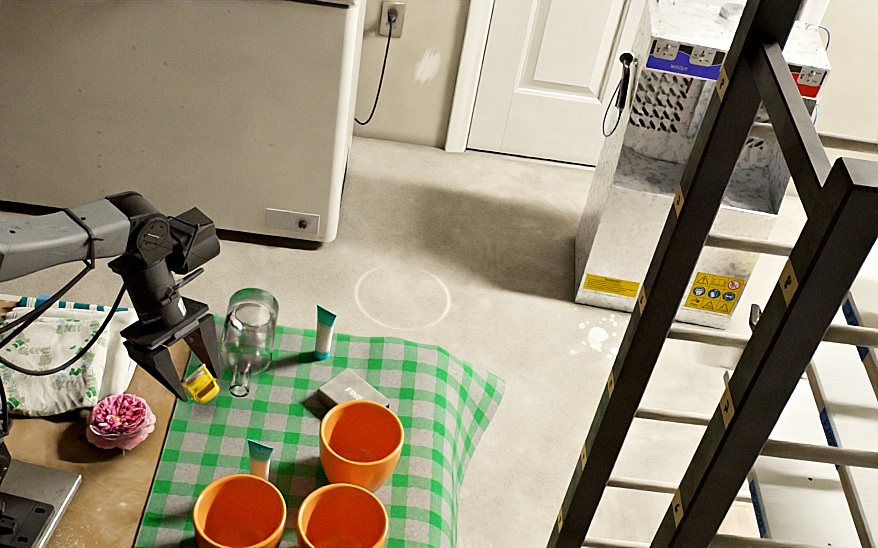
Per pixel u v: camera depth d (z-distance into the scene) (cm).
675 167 290.3
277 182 286.6
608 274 294.2
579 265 306.0
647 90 290.1
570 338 291.2
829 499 127.7
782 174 277.1
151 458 151.5
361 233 312.3
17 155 283.3
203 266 291.7
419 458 157.6
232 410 159.9
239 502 141.7
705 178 110.1
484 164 348.3
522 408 269.0
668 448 265.9
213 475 150.4
